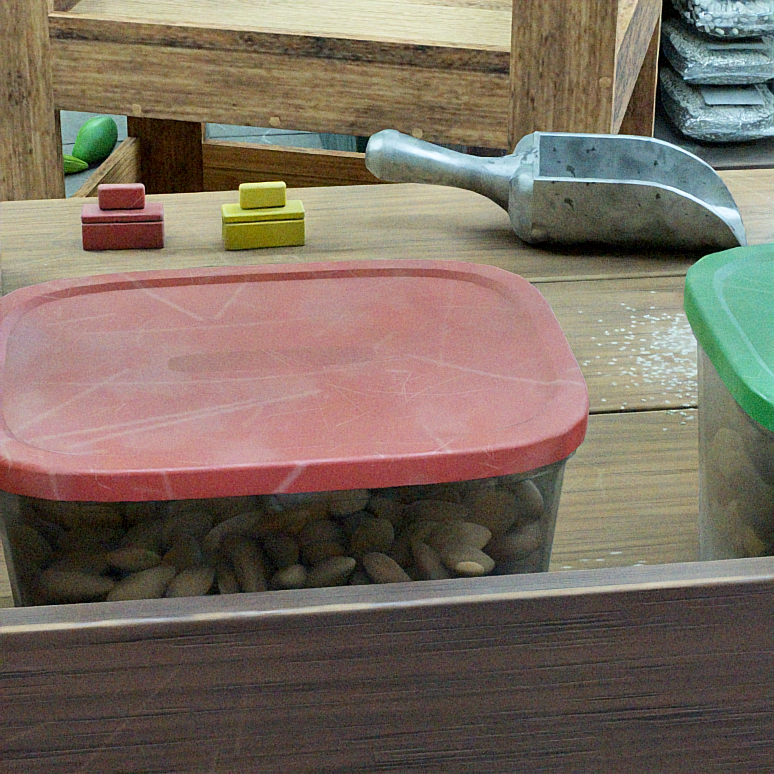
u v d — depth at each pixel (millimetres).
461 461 625
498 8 2104
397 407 652
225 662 614
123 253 1052
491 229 1084
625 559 802
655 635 632
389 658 622
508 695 635
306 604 612
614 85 1754
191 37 1808
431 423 643
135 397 655
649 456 874
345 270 738
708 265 746
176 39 1812
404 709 632
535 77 1757
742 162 2581
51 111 1872
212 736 626
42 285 724
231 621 607
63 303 716
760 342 695
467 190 1131
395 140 1052
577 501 840
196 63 1819
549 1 1723
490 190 1058
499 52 1753
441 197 1122
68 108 1867
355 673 622
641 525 824
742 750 659
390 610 613
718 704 648
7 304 710
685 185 1090
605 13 1717
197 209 1104
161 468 613
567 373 669
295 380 667
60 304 715
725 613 631
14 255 1049
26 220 1088
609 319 990
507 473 632
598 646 631
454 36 2022
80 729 618
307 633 613
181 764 630
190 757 629
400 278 737
